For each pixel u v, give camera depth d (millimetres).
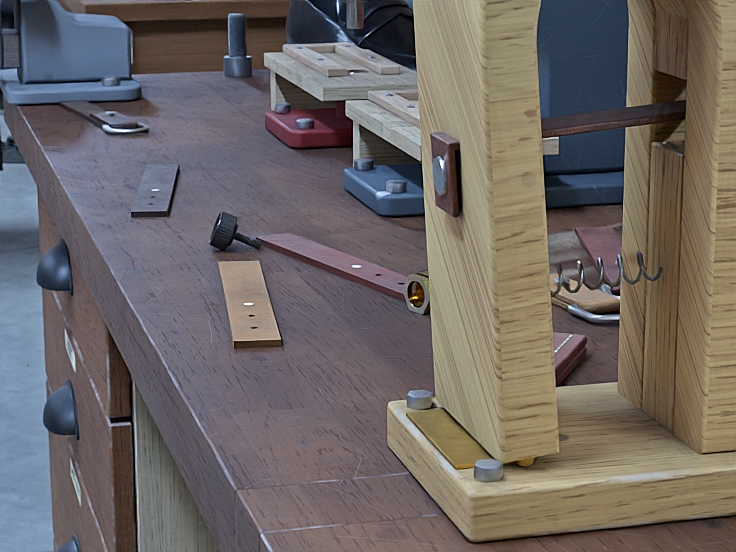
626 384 830
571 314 1054
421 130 786
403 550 719
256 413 883
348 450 831
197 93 1878
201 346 993
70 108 1767
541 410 735
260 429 860
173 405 938
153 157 1533
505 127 704
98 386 1543
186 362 964
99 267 1215
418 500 771
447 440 771
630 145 808
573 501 731
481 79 699
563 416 807
